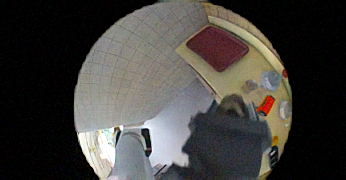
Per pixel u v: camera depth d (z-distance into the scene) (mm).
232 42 286
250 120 53
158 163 2180
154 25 261
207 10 197
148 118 1789
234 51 295
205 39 372
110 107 632
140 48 375
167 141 1821
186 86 1448
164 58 596
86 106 317
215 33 327
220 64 354
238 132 51
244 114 90
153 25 258
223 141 54
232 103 98
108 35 125
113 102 618
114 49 243
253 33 139
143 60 487
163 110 1814
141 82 694
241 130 51
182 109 1537
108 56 248
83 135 1630
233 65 331
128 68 456
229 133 57
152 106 1355
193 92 1395
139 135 164
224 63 341
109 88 456
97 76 279
